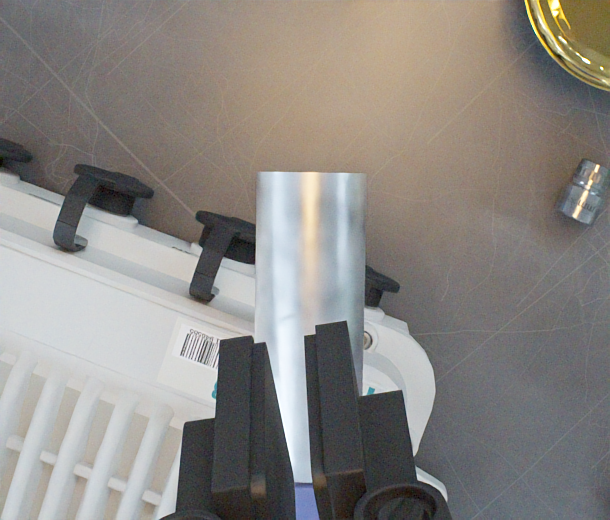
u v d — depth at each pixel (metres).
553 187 0.517
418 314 0.525
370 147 0.519
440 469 0.532
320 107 0.518
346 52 0.515
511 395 0.527
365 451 0.171
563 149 0.515
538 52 0.512
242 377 0.178
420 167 0.519
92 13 0.518
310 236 0.364
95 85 0.522
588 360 0.524
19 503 0.440
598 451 0.528
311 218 0.363
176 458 0.439
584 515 0.531
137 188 0.484
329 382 0.173
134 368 0.446
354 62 0.516
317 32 0.515
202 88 0.520
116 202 0.486
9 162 0.527
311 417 0.168
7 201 0.477
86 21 0.519
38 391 0.447
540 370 0.525
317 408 0.170
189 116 0.521
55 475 0.437
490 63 0.513
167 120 0.522
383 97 0.517
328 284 0.366
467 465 0.531
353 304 0.372
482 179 0.518
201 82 0.519
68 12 0.519
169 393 0.447
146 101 0.521
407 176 0.519
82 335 0.445
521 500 0.531
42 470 0.450
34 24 0.520
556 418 0.527
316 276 0.365
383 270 0.524
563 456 0.529
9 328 0.446
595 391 0.525
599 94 0.512
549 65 0.512
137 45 0.519
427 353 0.527
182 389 0.445
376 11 0.513
